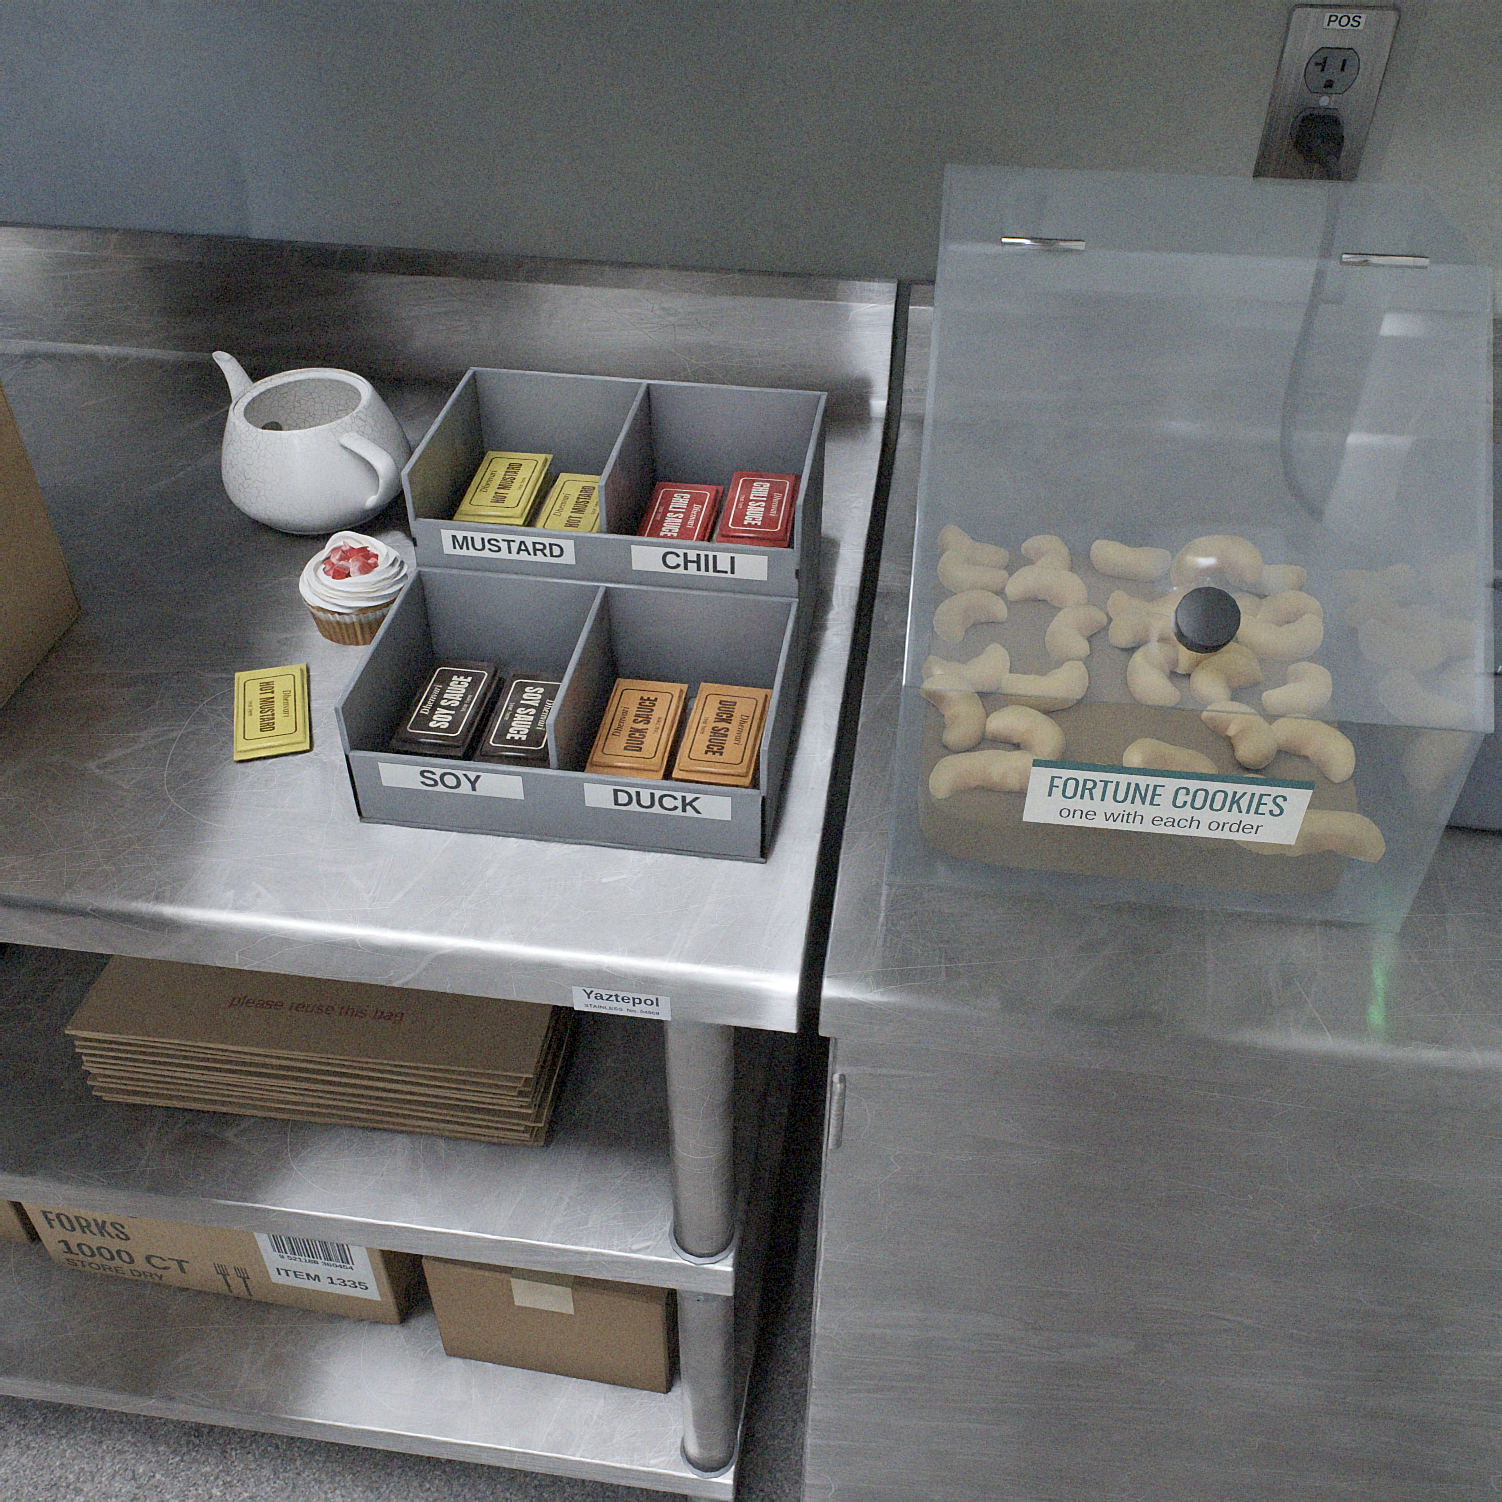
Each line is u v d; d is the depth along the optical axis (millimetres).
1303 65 988
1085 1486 1043
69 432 1130
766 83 1048
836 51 1028
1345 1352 886
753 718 811
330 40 1072
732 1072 877
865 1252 891
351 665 903
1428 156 1018
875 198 1089
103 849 777
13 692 878
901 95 1040
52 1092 1083
